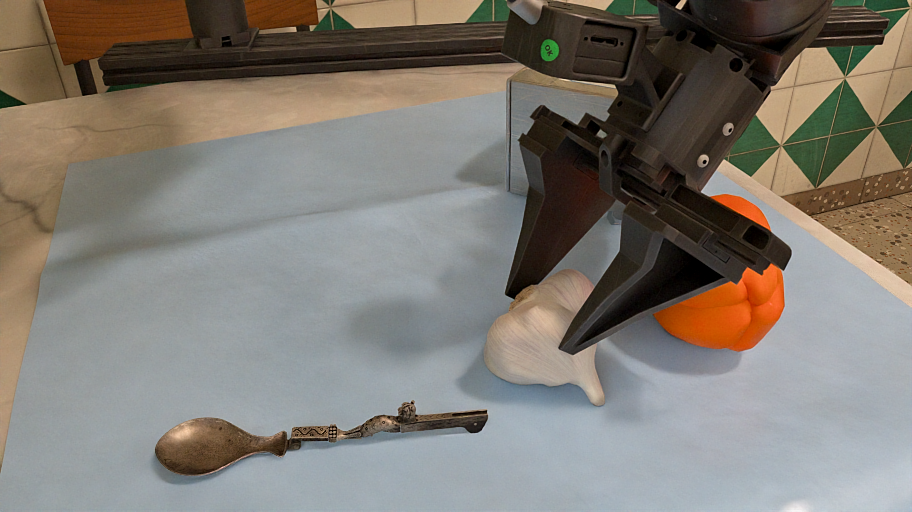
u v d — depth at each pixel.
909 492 0.323
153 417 0.379
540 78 0.515
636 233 0.314
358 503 0.329
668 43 0.338
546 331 0.352
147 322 0.446
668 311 0.385
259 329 0.437
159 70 0.797
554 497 0.325
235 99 0.751
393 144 0.646
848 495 0.319
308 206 0.557
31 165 0.639
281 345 0.424
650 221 0.305
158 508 0.331
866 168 1.922
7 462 0.356
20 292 0.478
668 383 0.388
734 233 0.303
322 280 0.477
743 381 0.386
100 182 0.604
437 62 0.808
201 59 0.788
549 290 0.376
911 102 1.851
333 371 0.405
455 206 0.549
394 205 0.548
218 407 0.384
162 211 0.560
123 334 0.437
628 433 0.358
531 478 0.336
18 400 0.392
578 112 0.500
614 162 0.343
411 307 0.450
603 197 0.403
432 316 0.442
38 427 0.375
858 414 0.357
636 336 0.420
